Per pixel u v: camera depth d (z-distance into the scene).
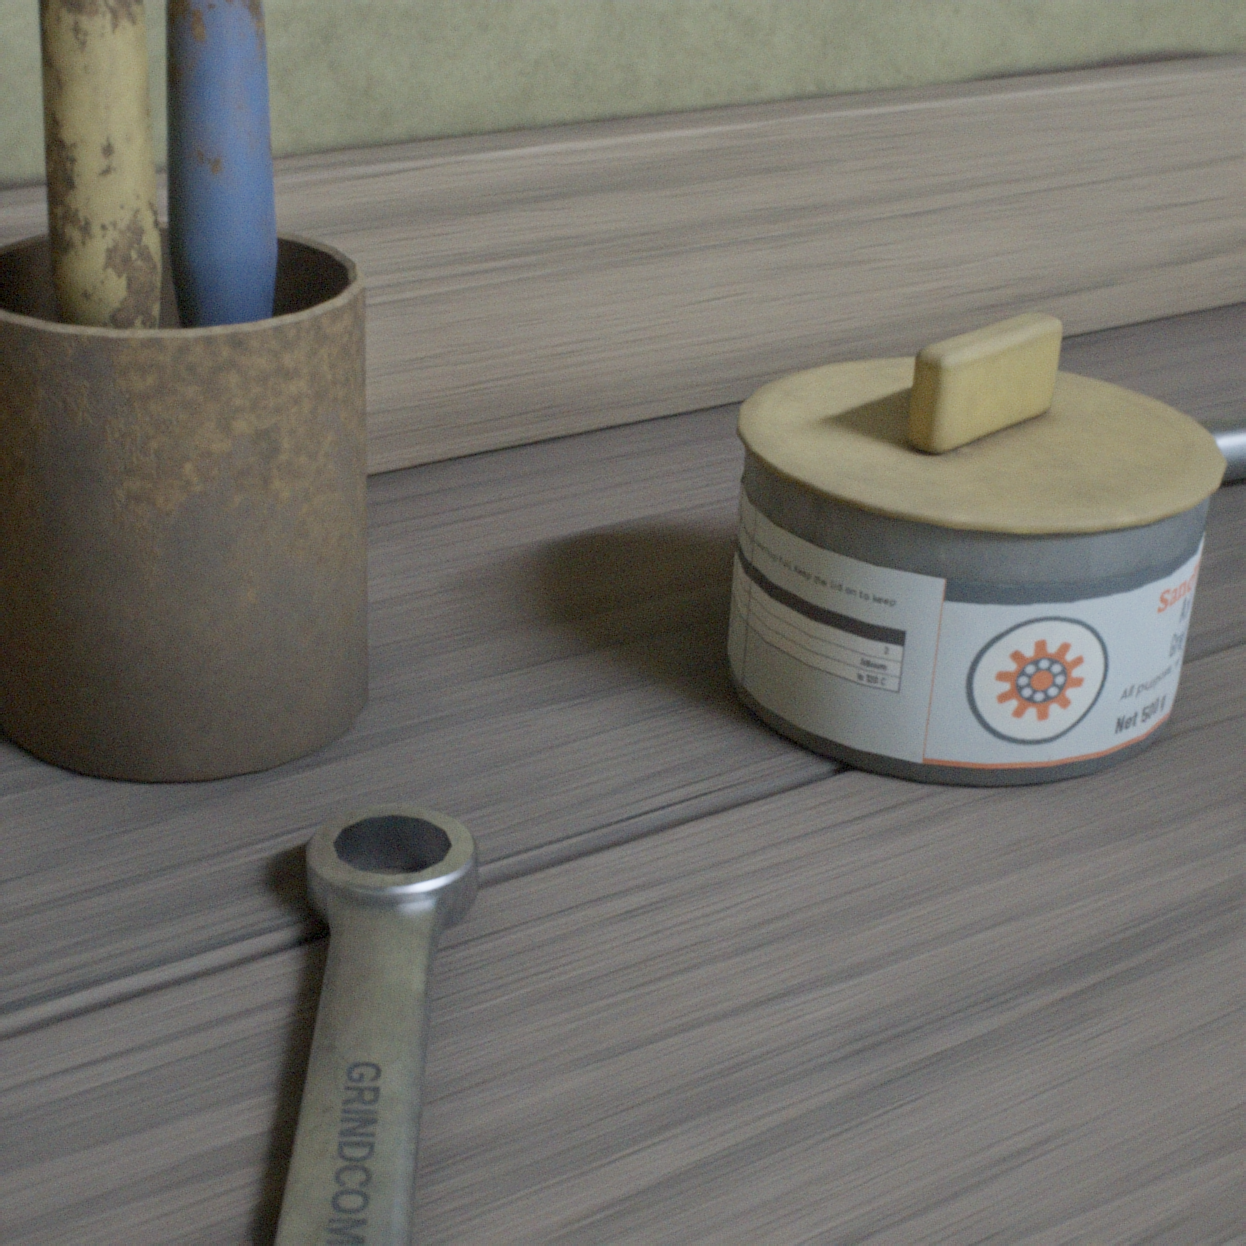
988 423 0.477
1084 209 0.734
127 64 0.414
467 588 0.551
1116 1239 0.342
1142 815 0.463
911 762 0.468
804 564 0.464
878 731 0.468
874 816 0.458
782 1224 0.343
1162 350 0.749
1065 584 0.448
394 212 0.584
